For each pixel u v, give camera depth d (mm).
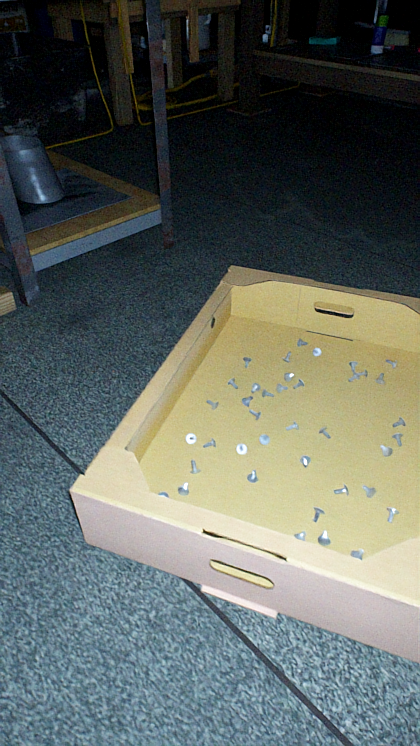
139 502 577
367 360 951
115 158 1855
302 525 683
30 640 576
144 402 707
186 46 2782
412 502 711
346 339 1009
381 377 894
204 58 2905
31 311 1091
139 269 1228
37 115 1931
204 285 1169
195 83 2755
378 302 932
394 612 508
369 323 966
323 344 990
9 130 1892
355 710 524
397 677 547
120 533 613
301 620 587
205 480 741
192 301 1118
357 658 562
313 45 2251
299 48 2159
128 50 1976
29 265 1052
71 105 2004
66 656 563
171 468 758
